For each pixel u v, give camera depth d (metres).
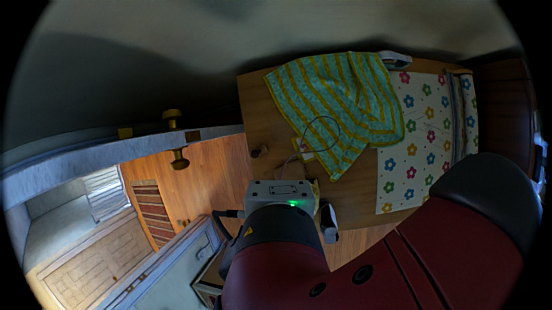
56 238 0.697
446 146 0.368
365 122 0.419
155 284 0.768
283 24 0.277
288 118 0.468
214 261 1.386
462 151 0.346
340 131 0.444
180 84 0.511
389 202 0.457
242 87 0.480
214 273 1.224
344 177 0.475
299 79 0.413
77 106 0.268
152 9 0.135
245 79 0.473
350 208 0.491
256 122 0.496
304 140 0.469
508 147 0.139
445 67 0.306
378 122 0.403
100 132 0.607
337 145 0.453
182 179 1.562
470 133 0.290
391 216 0.464
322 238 1.373
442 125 0.359
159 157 1.581
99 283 0.937
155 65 0.313
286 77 0.430
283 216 0.142
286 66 0.428
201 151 1.436
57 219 1.196
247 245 0.118
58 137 0.330
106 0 0.063
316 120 0.452
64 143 0.371
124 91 0.373
